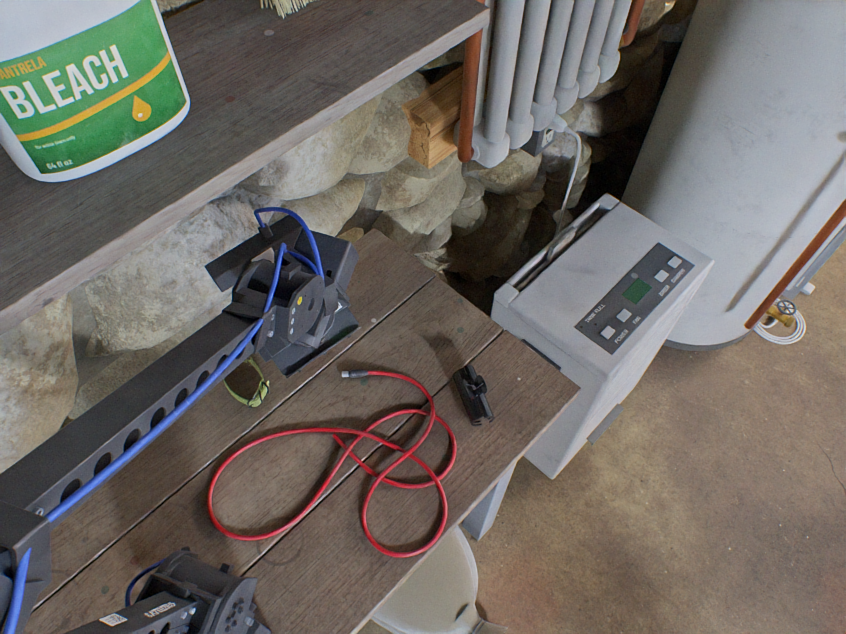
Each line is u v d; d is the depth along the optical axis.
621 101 1.785
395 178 1.204
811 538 1.602
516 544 1.593
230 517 0.853
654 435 1.753
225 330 0.531
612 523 1.622
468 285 1.845
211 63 0.583
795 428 1.766
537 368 0.979
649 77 1.871
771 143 1.229
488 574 1.554
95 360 0.945
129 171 0.507
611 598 1.524
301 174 0.930
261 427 0.924
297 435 0.918
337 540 0.838
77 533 0.840
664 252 1.322
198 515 0.855
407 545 0.835
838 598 1.524
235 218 0.936
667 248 1.328
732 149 1.288
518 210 1.794
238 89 0.563
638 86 1.872
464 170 1.438
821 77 1.094
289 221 0.761
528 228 1.921
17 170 0.507
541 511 1.638
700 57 1.268
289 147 0.544
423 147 1.069
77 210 0.484
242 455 0.901
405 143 1.083
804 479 1.686
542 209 1.910
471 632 1.341
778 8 1.068
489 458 0.900
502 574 1.554
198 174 0.505
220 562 0.822
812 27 1.046
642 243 1.336
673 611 1.508
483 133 1.029
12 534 0.312
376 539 0.839
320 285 0.637
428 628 1.289
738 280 1.552
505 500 1.653
